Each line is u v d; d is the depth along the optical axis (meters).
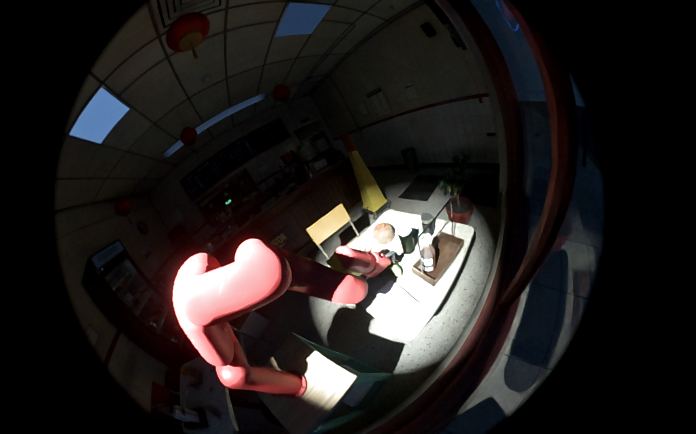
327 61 2.303
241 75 1.511
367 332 0.973
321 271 0.322
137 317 0.418
